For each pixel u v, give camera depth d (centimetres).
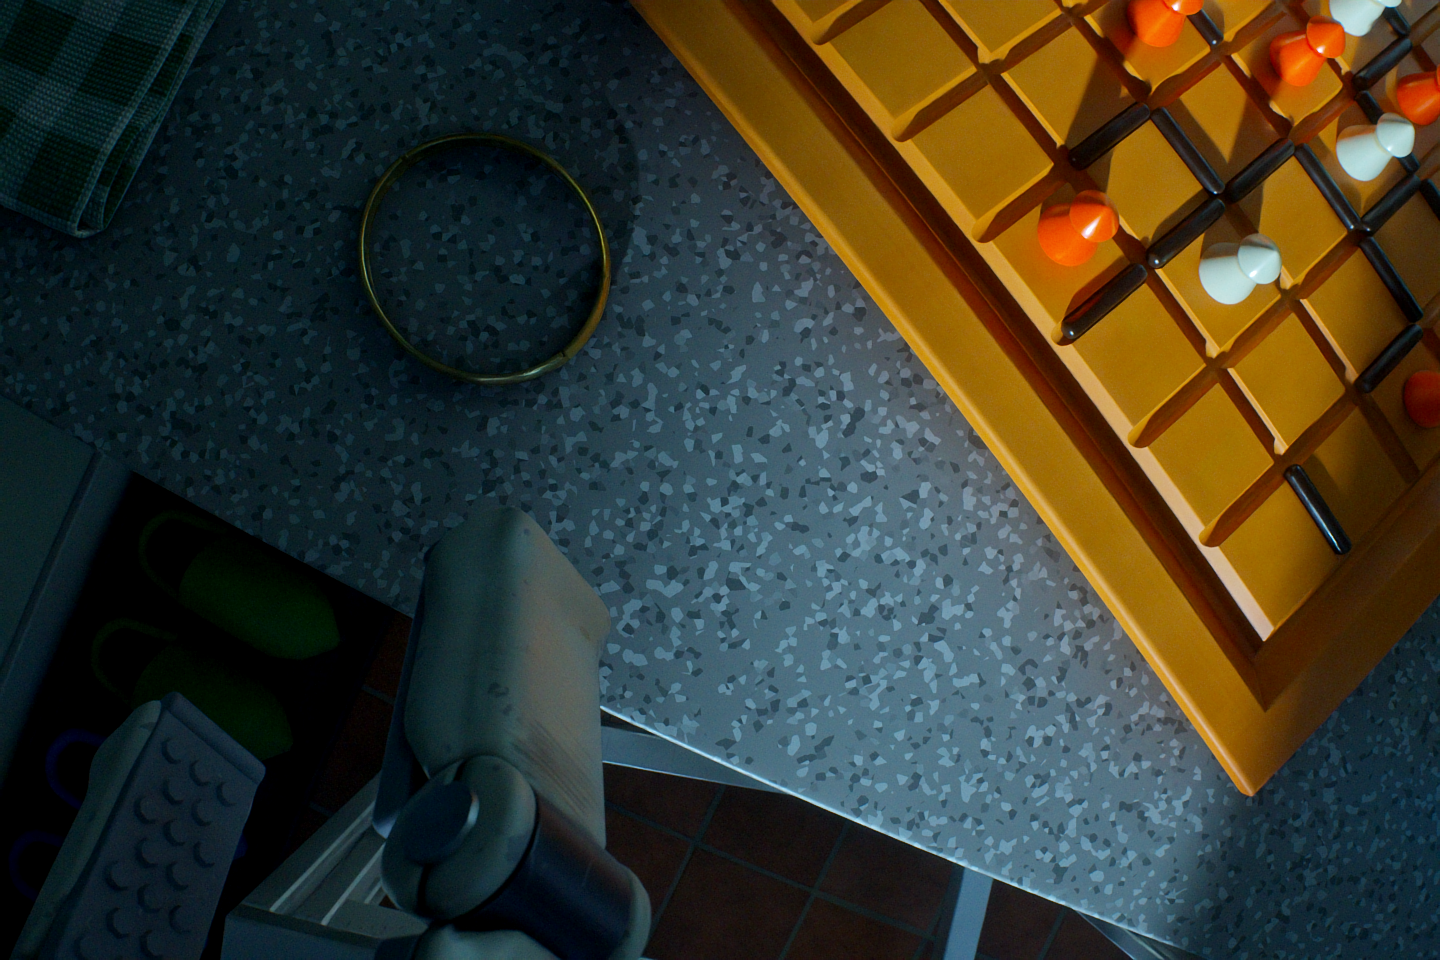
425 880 5.7
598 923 6.3
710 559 22.5
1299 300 23.0
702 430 22.7
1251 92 23.4
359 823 53.6
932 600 23.0
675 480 22.6
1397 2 22.1
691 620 22.4
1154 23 22.2
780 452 22.9
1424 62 24.2
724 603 22.5
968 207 22.0
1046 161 22.3
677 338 22.8
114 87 20.9
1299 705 22.0
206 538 104.0
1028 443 21.7
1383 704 24.2
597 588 22.2
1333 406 23.0
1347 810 23.9
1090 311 21.8
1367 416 23.1
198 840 9.5
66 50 21.0
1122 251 22.6
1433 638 24.6
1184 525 22.3
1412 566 22.6
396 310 22.1
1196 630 21.8
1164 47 22.9
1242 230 23.0
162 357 21.4
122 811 8.7
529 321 22.5
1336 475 22.6
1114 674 23.4
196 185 21.8
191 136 21.9
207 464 21.4
